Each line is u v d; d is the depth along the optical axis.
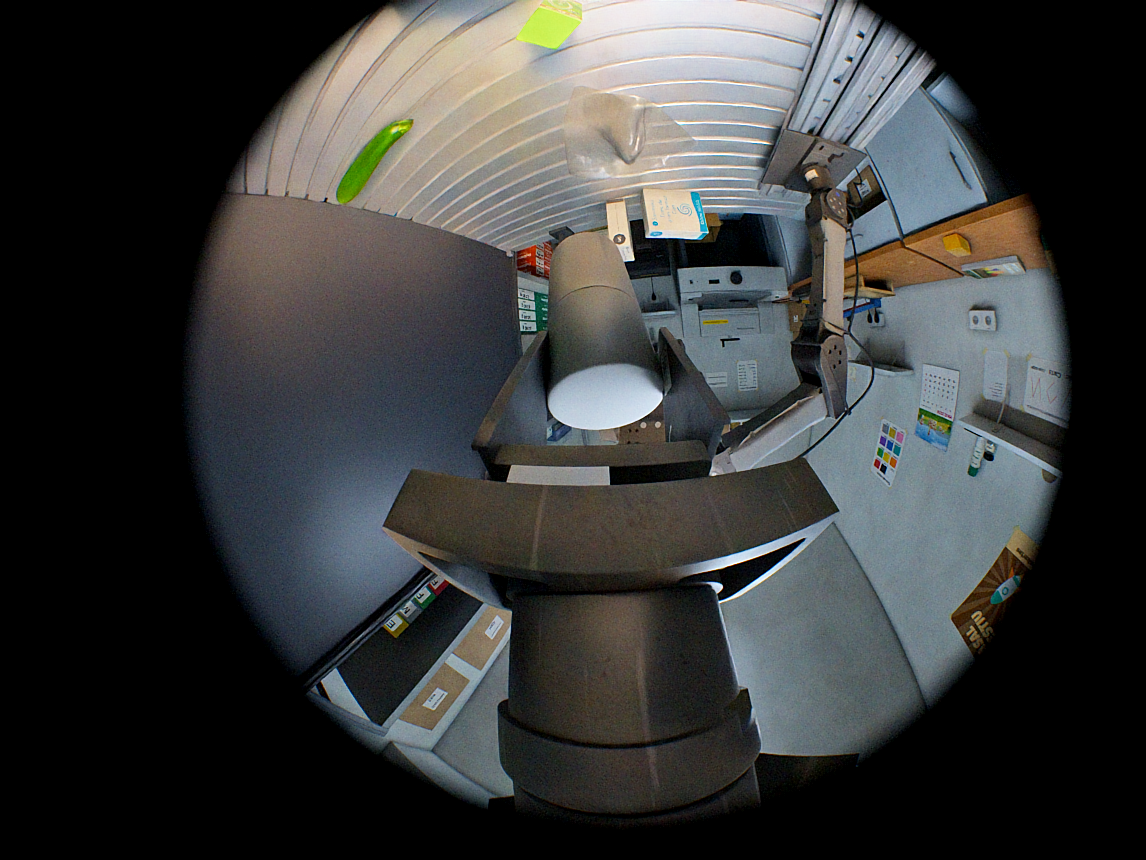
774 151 0.234
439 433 0.464
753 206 0.514
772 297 1.495
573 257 0.148
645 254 1.877
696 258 2.092
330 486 0.162
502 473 0.054
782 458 2.358
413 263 0.368
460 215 0.405
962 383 0.308
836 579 0.893
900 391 0.846
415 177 0.208
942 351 0.449
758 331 1.765
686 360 0.090
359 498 0.219
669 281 2.306
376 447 0.289
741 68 0.086
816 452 2.077
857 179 0.406
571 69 0.108
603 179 0.415
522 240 0.659
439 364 0.479
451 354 0.518
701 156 0.325
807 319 0.304
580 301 0.120
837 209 0.220
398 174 0.173
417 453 0.391
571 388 0.102
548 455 0.056
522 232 0.604
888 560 0.595
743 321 1.778
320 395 0.172
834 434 1.734
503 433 0.060
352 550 0.157
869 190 0.375
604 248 0.159
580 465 0.054
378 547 0.219
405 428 0.369
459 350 0.545
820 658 0.371
